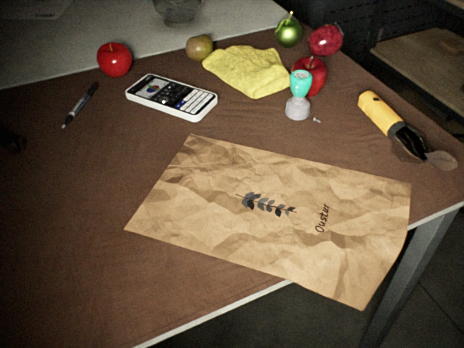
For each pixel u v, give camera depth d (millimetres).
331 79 920
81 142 772
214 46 1038
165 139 775
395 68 1715
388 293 1023
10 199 669
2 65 983
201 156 738
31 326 514
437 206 648
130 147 760
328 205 651
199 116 806
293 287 1479
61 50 1034
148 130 796
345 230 614
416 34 1906
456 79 1625
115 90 898
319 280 568
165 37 1079
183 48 1032
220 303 533
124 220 635
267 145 759
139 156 742
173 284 554
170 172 709
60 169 719
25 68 972
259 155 737
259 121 812
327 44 944
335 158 732
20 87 910
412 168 711
